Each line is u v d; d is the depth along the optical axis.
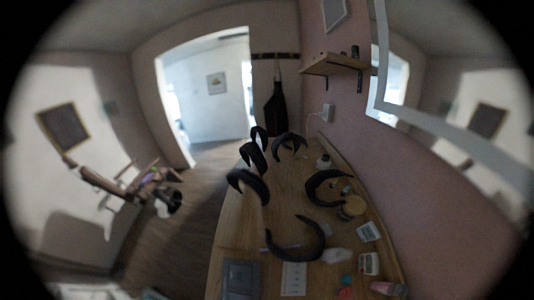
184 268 0.411
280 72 0.813
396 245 0.106
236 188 0.378
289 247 0.221
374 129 0.262
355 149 0.383
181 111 2.091
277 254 0.181
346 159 0.456
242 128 2.533
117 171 0.617
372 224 0.185
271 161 0.574
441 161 0.061
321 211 0.323
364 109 0.285
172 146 1.452
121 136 0.669
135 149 0.941
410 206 0.119
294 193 0.400
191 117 2.241
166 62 0.997
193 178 1.522
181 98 1.857
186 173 1.621
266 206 0.357
